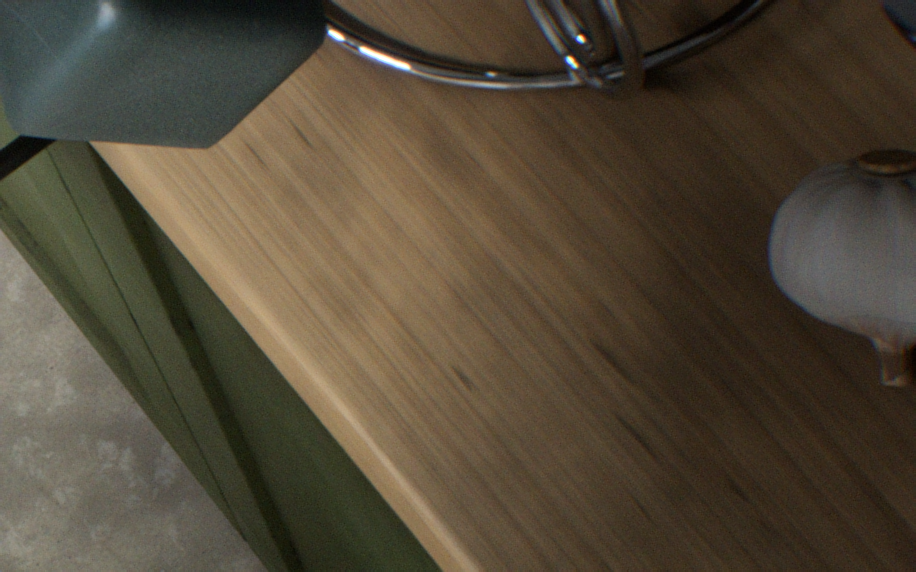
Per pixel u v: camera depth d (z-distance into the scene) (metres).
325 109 0.588
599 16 0.531
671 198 0.556
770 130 0.556
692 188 0.555
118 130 0.219
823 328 0.533
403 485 0.546
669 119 0.564
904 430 0.519
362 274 0.568
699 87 0.565
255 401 0.959
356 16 0.597
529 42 0.581
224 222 0.583
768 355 0.534
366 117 0.585
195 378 1.029
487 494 0.539
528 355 0.550
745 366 0.535
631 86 0.538
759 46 0.565
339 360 0.561
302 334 0.566
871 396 0.524
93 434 1.564
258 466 1.124
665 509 0.527
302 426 0.875
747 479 0.524
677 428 0.534
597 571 0.525
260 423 0.995
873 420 0.522
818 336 0.533
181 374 1.074
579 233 0.558
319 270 0.572
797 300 0.509
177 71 0.210
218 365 0.994
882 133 0.548
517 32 0.583
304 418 0.855
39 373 1.591
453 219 0.568
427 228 0.569
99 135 0.220
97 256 1.063
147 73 0.210
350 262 0.570
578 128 0.569
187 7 0.203
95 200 0.919
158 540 1.524
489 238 0.564
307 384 0.569
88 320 1.411
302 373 0.566
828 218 0.493
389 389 0.555
